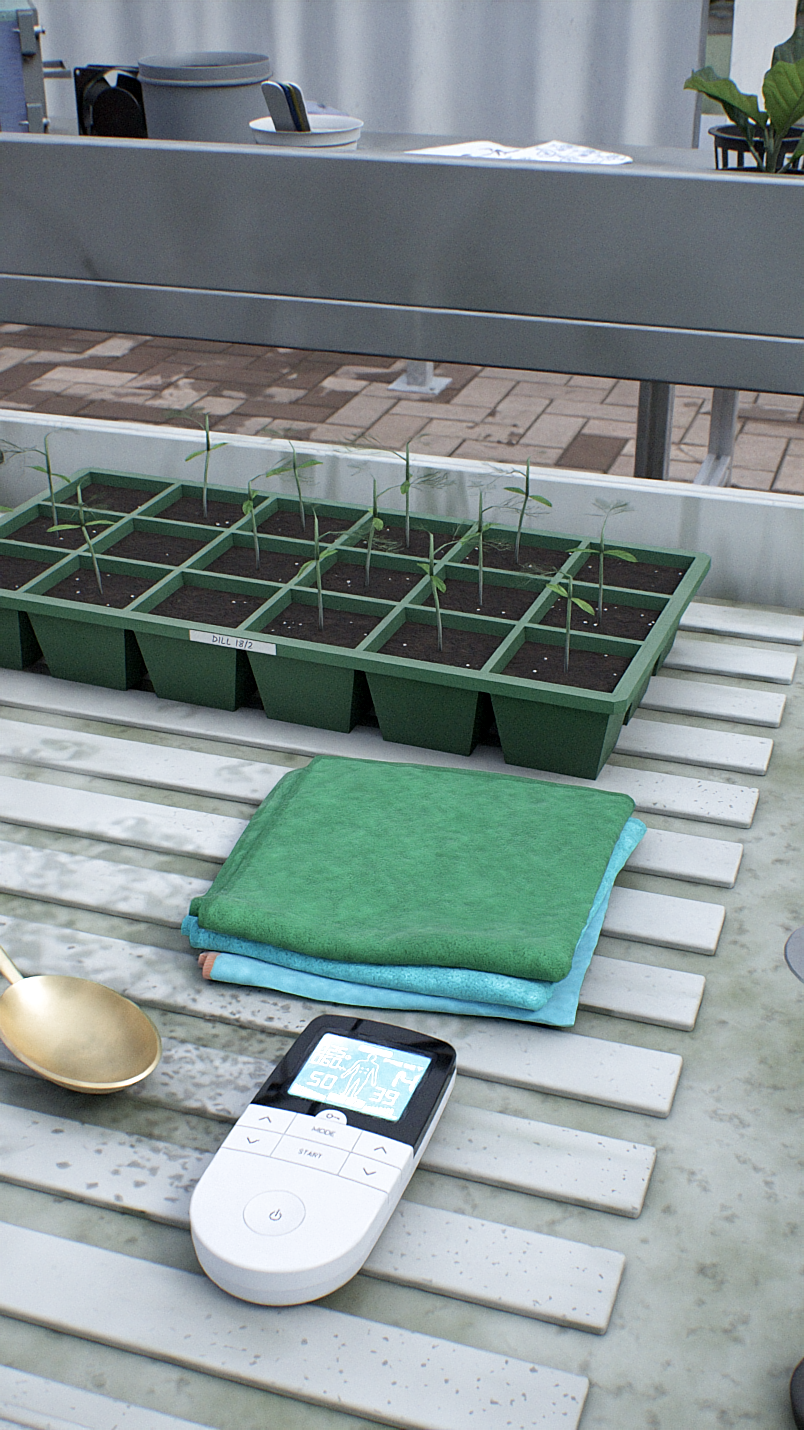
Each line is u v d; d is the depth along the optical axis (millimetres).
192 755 860
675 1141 612
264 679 880
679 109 1848
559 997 668
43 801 819
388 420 3629
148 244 1190
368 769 802
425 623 890
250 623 873
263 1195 552
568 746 829
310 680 868
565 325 1119
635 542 1047
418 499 1082
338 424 3608
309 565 942
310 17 1935
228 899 689
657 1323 537
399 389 3813
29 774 853
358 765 806
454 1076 619
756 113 1119
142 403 3753
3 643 938
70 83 2055
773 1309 542
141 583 939
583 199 1077
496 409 3697
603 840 740
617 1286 547
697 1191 590
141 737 888
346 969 675
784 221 1043
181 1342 525
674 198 1058
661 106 1860
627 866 771
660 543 1042
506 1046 653
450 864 727
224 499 1052
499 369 3973
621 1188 584
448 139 1778
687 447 3468
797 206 1037
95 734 891
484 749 865
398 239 1129
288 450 1097
